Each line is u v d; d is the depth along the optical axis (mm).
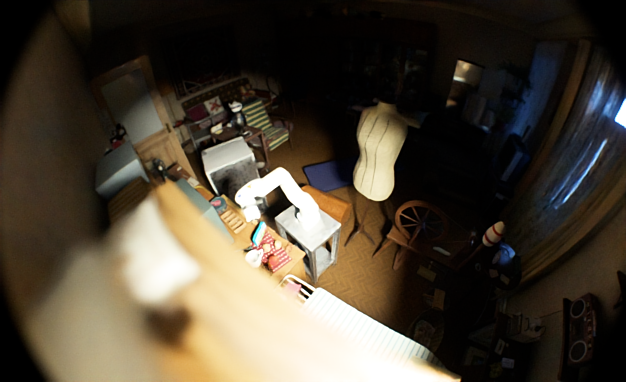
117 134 1397
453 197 2447
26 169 102
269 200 2547
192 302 148
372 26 2763
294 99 4221
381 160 1197
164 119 2084
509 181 1707
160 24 2149
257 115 2958
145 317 130
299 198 1040
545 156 1212
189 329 130
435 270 1751
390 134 1061
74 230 194
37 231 97
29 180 106
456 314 1391
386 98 1026
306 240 1333
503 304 1248
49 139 197
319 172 2702
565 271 661
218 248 192
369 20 2708
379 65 3215
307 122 4147
